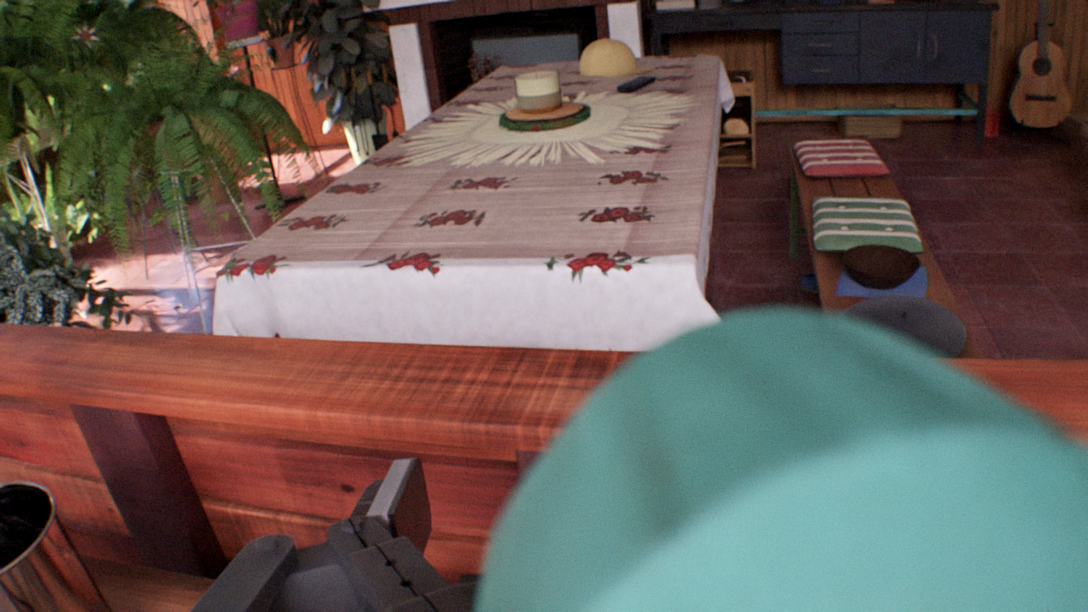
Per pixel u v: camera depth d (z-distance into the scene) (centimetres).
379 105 476.4
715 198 357.6
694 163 156.5
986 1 366.1
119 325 308.1
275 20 425.9
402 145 200.0
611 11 405.9
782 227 317.6
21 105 271.4
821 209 200.6
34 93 249.6
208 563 82.5
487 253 126.3
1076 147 375.1
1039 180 335.8
